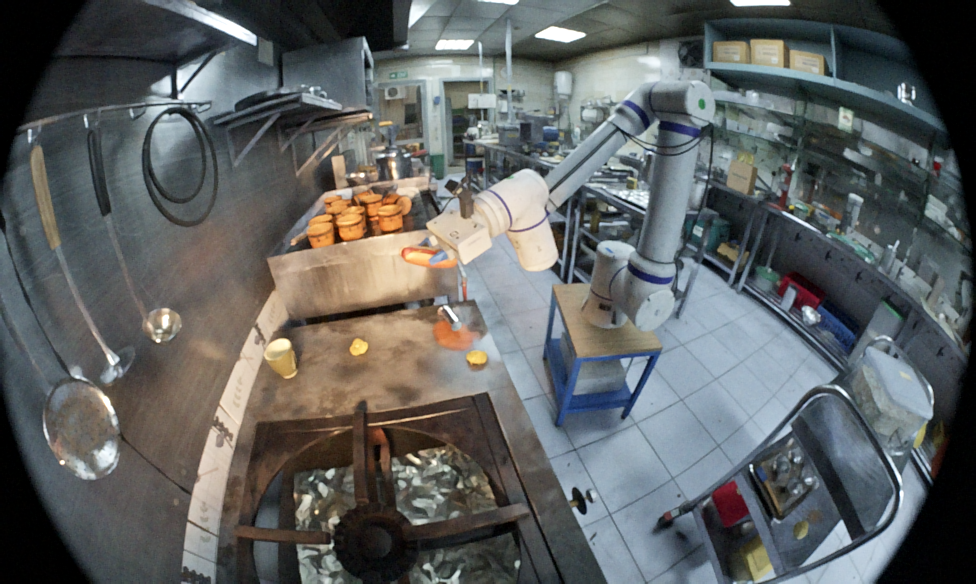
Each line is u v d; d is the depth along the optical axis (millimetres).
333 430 570
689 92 475
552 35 3228
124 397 210
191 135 428
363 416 581
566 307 1182
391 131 4071
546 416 1259
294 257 811
